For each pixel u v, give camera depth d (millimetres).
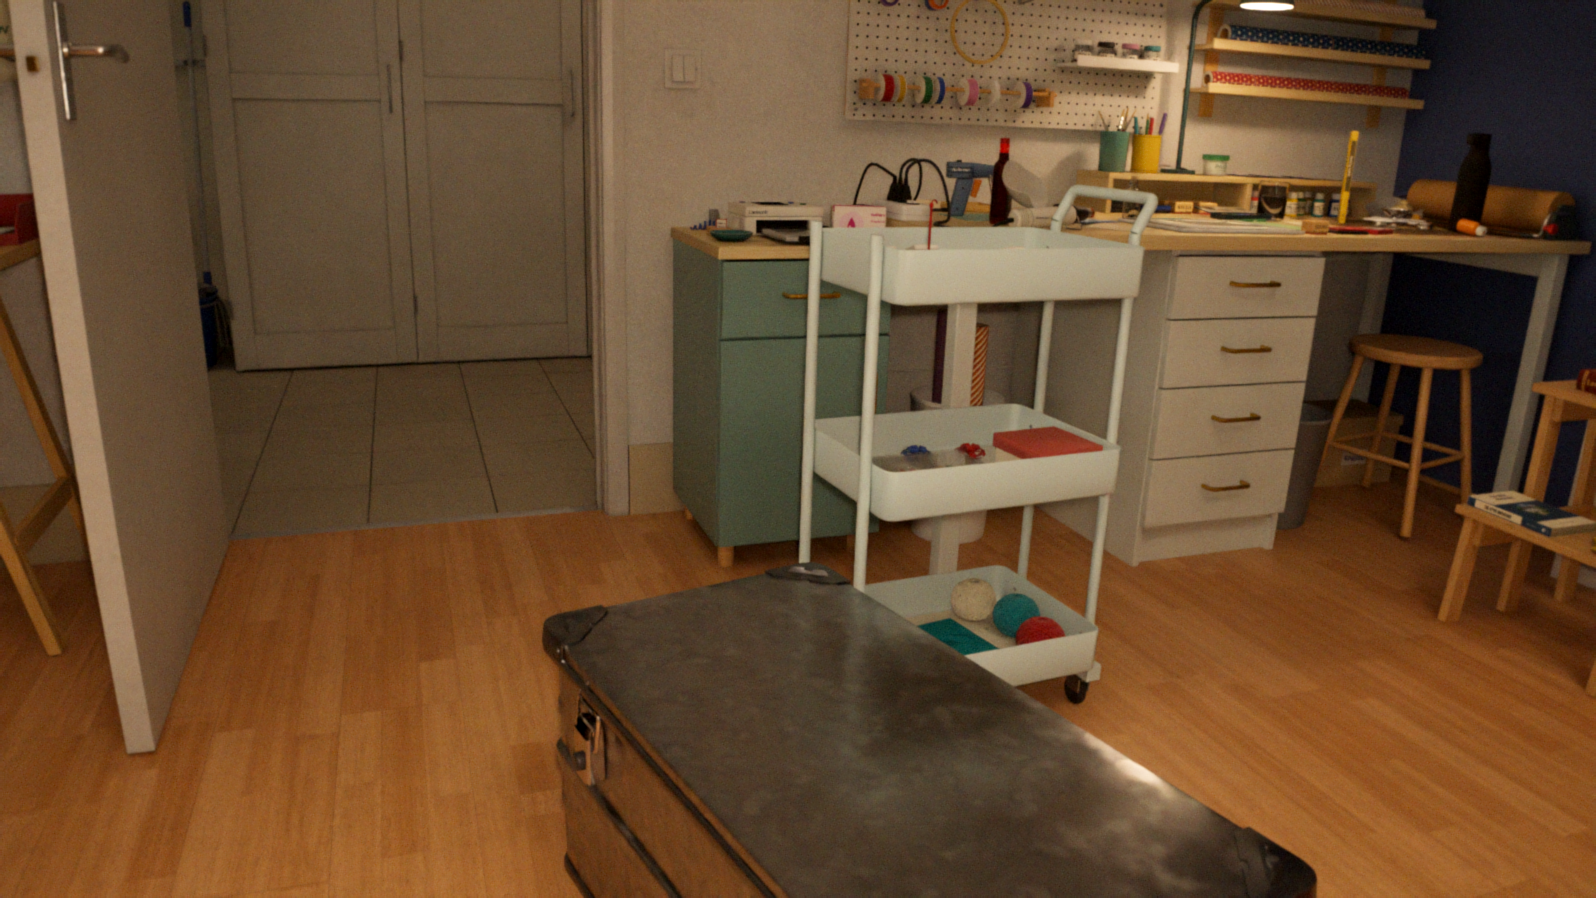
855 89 2581
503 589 2281
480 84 4021
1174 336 2338
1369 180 3216
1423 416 2679
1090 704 1903
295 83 3814
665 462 2722
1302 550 2643
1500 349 2963
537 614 2174
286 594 2216
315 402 3664
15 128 2073
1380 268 3212
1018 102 2675
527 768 1660
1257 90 2867
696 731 1124
